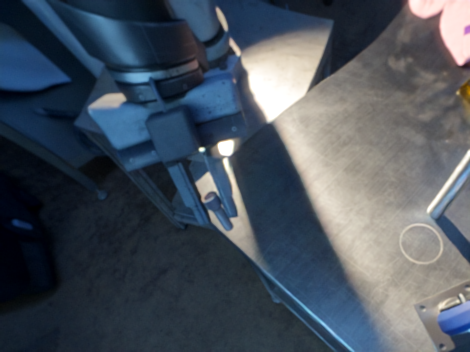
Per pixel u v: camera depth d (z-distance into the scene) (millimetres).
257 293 1242
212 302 1236
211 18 638
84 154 1201
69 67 1313
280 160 482
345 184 466
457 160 477
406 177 467
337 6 1778
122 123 199
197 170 1133
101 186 1430
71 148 1203
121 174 1447
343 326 401
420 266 423
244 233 445
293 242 439
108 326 1215
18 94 1260
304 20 822
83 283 1276
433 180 465
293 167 478
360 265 426
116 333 1206
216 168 257
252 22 824
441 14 575
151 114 195
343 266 426
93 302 1248
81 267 1300
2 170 1450
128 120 199
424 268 422
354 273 423
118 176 1444
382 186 463
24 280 1102
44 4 1102
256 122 706
